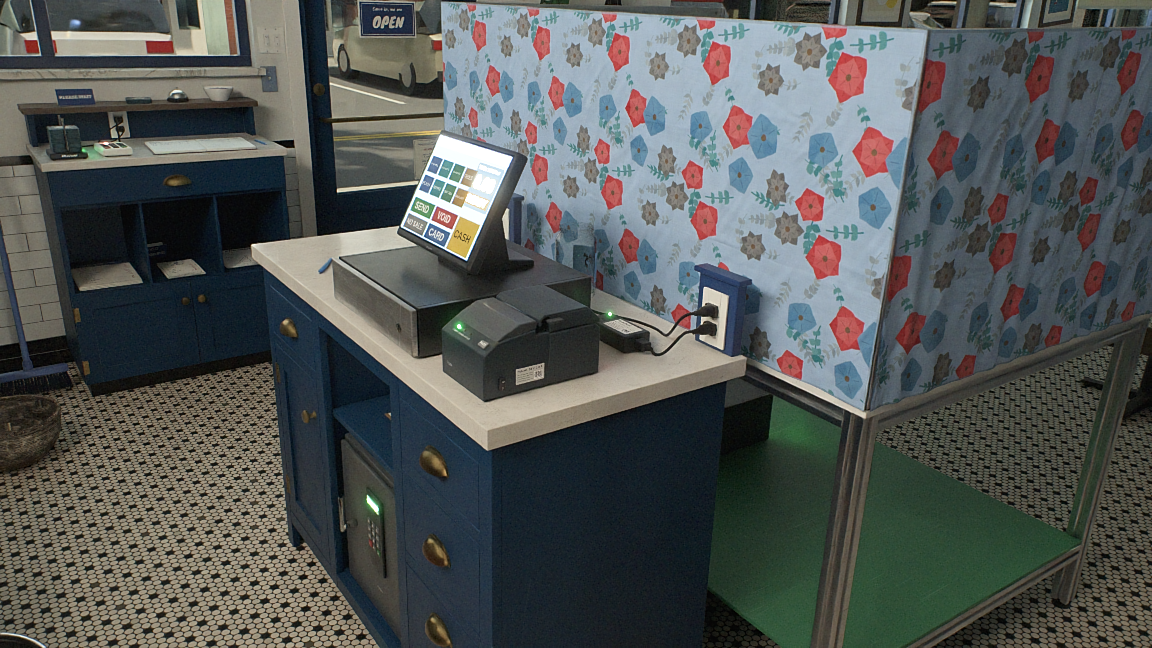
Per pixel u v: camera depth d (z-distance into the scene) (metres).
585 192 2.273
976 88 1.536
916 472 2.824
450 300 1.746
